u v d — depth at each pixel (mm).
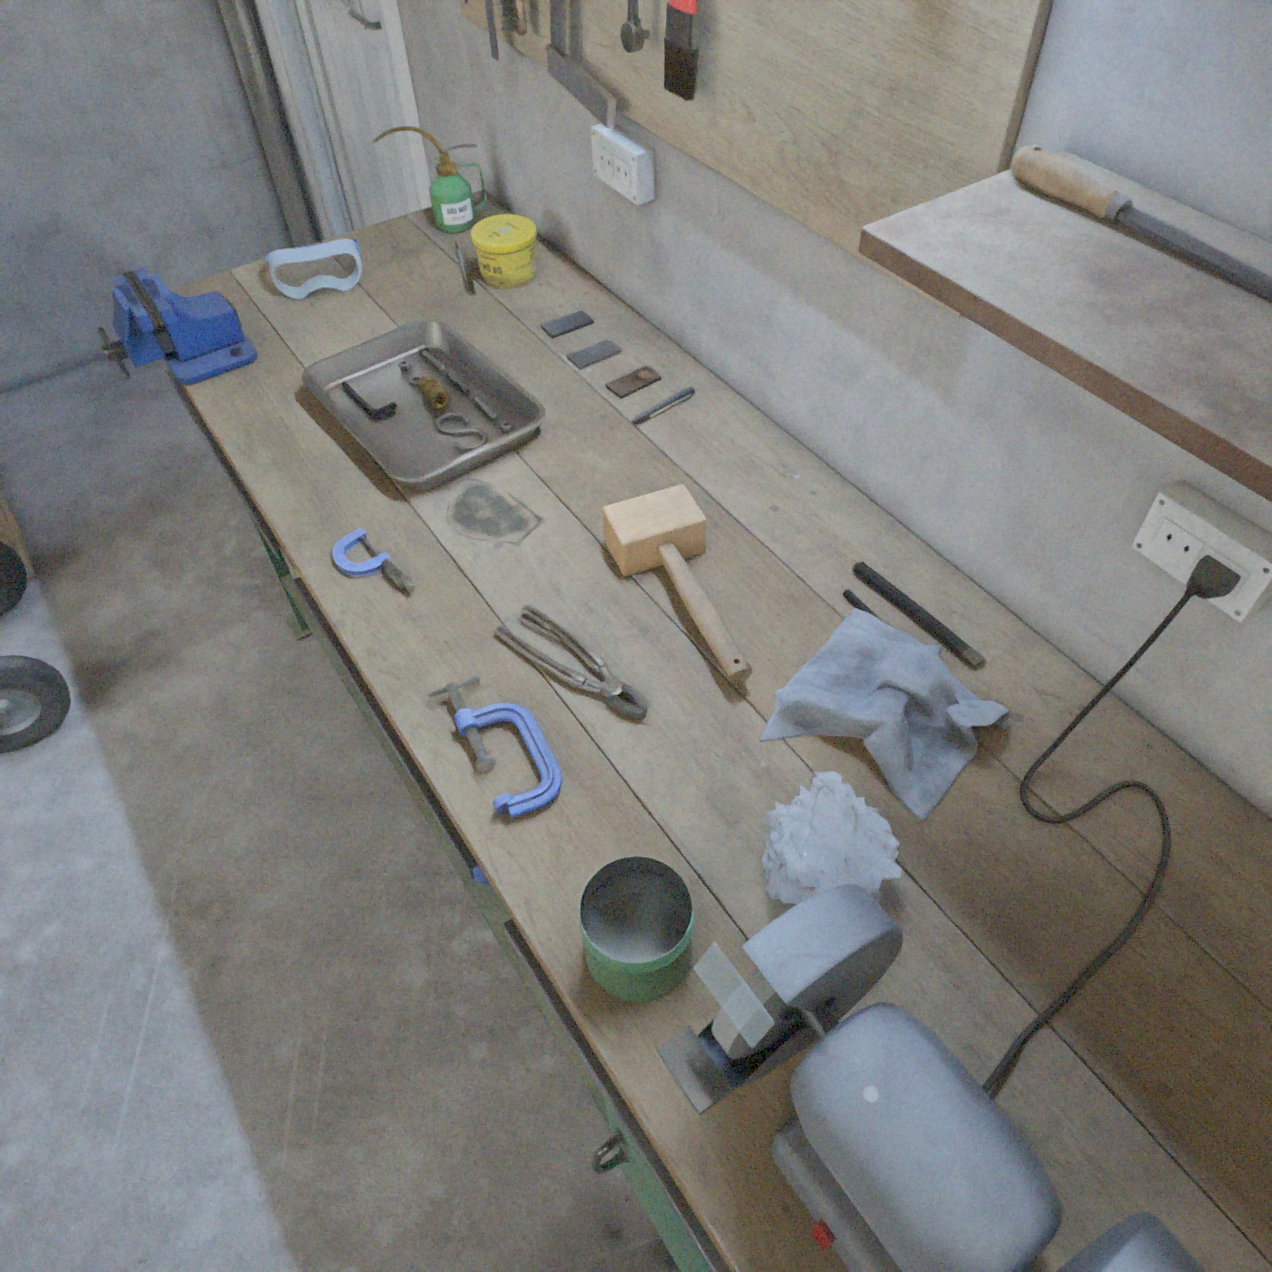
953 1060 702
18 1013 1758
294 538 1307
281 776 2069
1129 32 778
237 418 1480
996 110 886
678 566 1199
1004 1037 870
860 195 1073
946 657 1149
